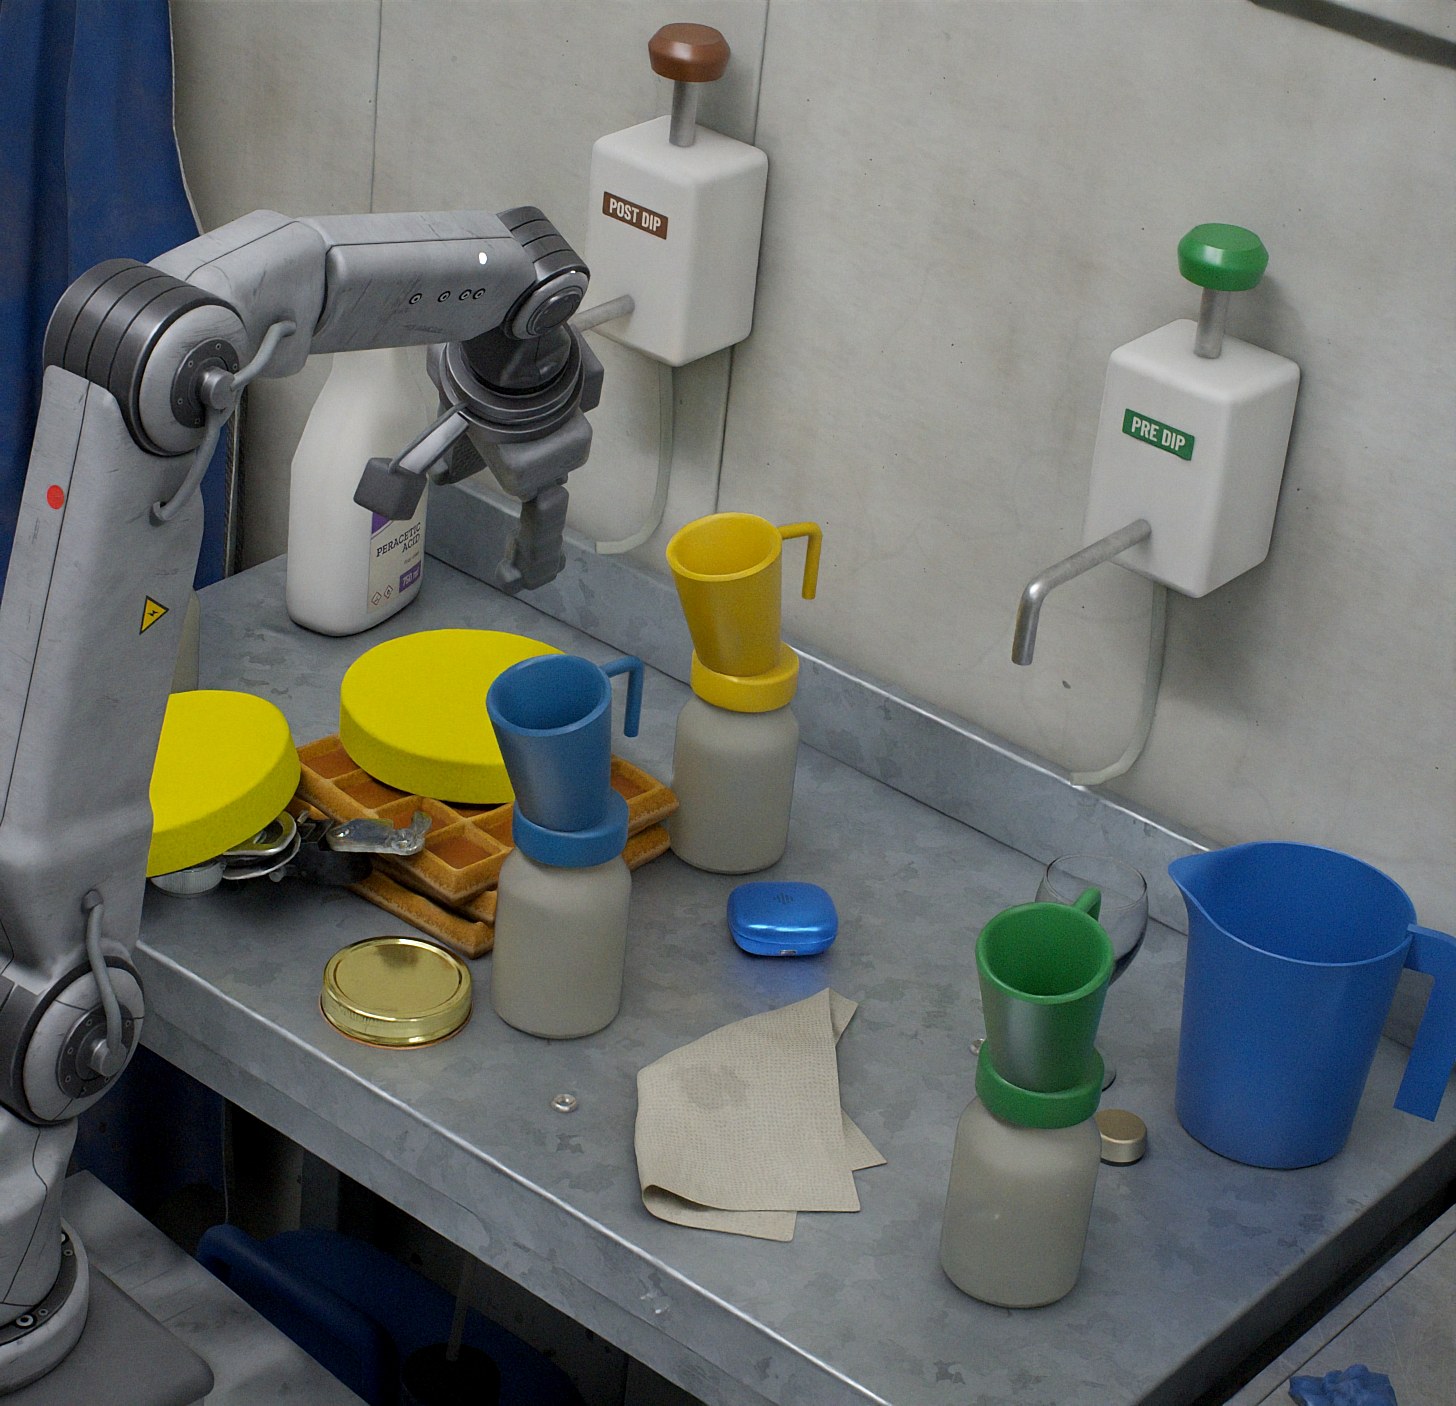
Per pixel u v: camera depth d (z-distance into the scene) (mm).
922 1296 1763
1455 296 1837
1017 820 2117
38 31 2387
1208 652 2010
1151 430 1892
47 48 2396
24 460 2540
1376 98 1831
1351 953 1909
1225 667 2005
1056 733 2099
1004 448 2058
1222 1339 1768
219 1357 1920
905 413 2097
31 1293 1568
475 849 1998
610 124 2175
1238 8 1866
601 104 2174
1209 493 1882
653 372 2216
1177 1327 1760
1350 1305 1787
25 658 1493
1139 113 1926
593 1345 2552
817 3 2043
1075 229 1977
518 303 1654
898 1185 1838
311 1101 1904
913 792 2163
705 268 2083
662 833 2080
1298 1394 1688
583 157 2197
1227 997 1836
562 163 2210
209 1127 2720
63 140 2431
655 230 2074
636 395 2232
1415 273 1848
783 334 2138
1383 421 1889
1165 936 2062
